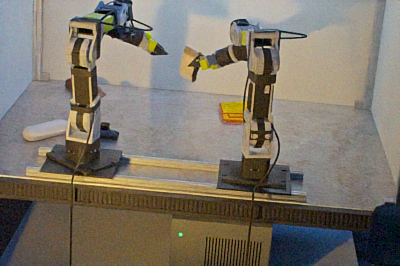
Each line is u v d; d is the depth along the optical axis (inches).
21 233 127.03
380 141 117.50
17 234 126.67
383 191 102.34
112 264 120.64
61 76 132.30
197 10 127.27
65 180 99.34
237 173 100.82
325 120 123.73
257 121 98.74
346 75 128.90
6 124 114.15
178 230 112.04
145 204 98.10
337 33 126.85
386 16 121.83
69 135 100.77
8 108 119.06
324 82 129.53
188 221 111.50
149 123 117.94
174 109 123.73
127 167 103.90
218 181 99.30
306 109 127.55
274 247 128.30
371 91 128.22
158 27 128.58
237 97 130.45
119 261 121.54
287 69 129.28
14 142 108.68
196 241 112.38
